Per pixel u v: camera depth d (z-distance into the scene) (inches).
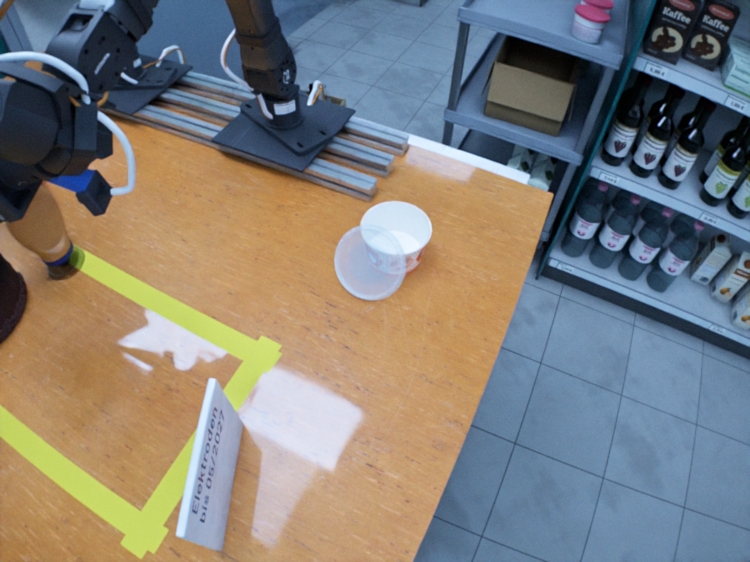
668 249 58.37
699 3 37.28
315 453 21.38
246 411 22.41
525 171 61.42
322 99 37.73
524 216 30.50
